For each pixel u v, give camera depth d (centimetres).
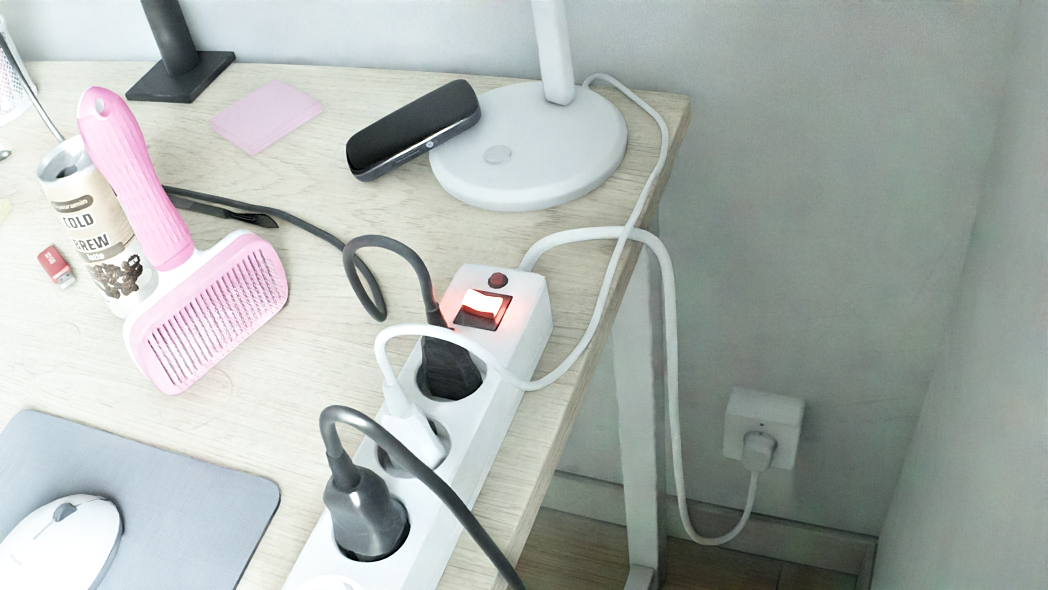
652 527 106.1
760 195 80.2
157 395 57.0
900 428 94.9
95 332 62.1
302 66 83.9
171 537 48.7
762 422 96.5
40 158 81.0
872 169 73.6
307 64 88.1
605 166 64.7
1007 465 44.6
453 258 62.0
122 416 56.1
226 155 75.2
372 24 81.7
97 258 56.9
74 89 89.9
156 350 53.7
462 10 77.3
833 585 116.6
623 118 68.6
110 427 55.6
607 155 65.0
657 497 101.3
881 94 68.2
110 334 61.7
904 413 93.0
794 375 95.2
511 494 48.5
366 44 83.7
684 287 91.9
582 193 64.4
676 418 76.8
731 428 99.2
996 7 59.0
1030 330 44.7
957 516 56.9
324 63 87.3
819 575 118.0
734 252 86.1
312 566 42.3
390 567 41.8
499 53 79.3
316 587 42.2
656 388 88.6
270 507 49.3
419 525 43.2
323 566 42.3
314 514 49.2
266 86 80.3
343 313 59.8
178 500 50.4
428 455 45.6
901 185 73.5
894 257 79.2
